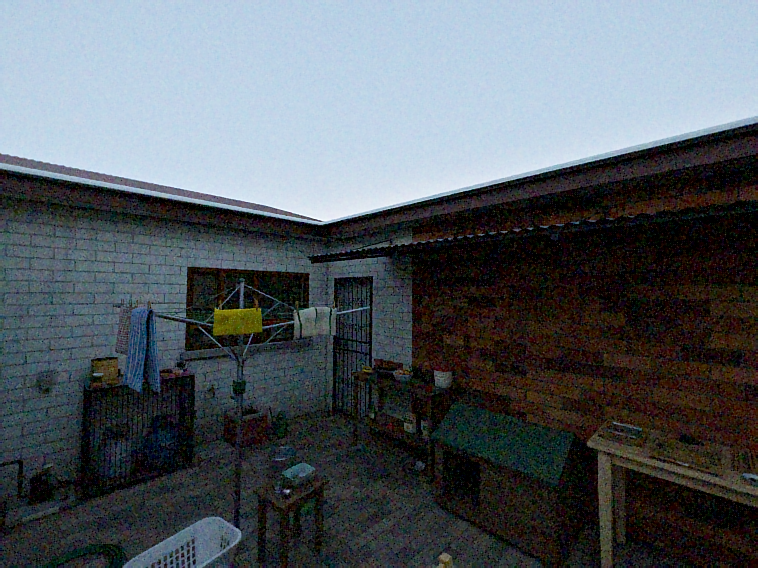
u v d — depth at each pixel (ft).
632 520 8.197
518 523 7.758
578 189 8.463
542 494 7.410
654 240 8.067
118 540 8.027
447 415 9.931
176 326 12.538
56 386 10.247
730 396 7.097
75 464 10.514
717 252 7.316
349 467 11.471
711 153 6.544
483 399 11.056
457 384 11.731
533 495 7.543
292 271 15.990
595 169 7.929
